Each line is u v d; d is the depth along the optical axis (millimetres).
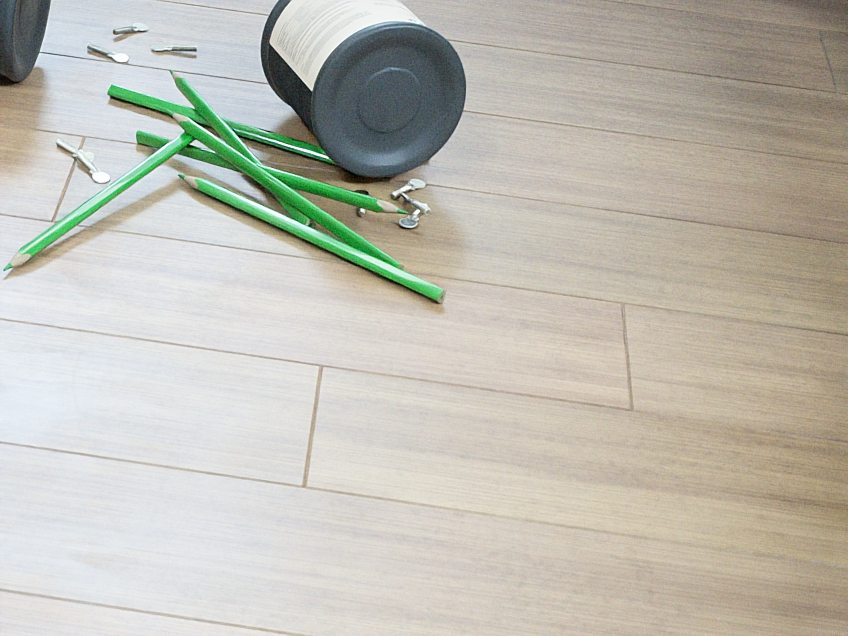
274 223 1116
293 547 895
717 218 1178
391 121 1150
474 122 1250
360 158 1154
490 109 1267
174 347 1016
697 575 905
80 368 993
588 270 1116
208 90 1253
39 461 929
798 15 1433
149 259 1083
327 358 1020
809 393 1035
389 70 1134
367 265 1087
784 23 1419
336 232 1108
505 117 1261
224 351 1018
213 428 962
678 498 951
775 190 1213
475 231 1139
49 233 1078
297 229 1110
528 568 898
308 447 958
